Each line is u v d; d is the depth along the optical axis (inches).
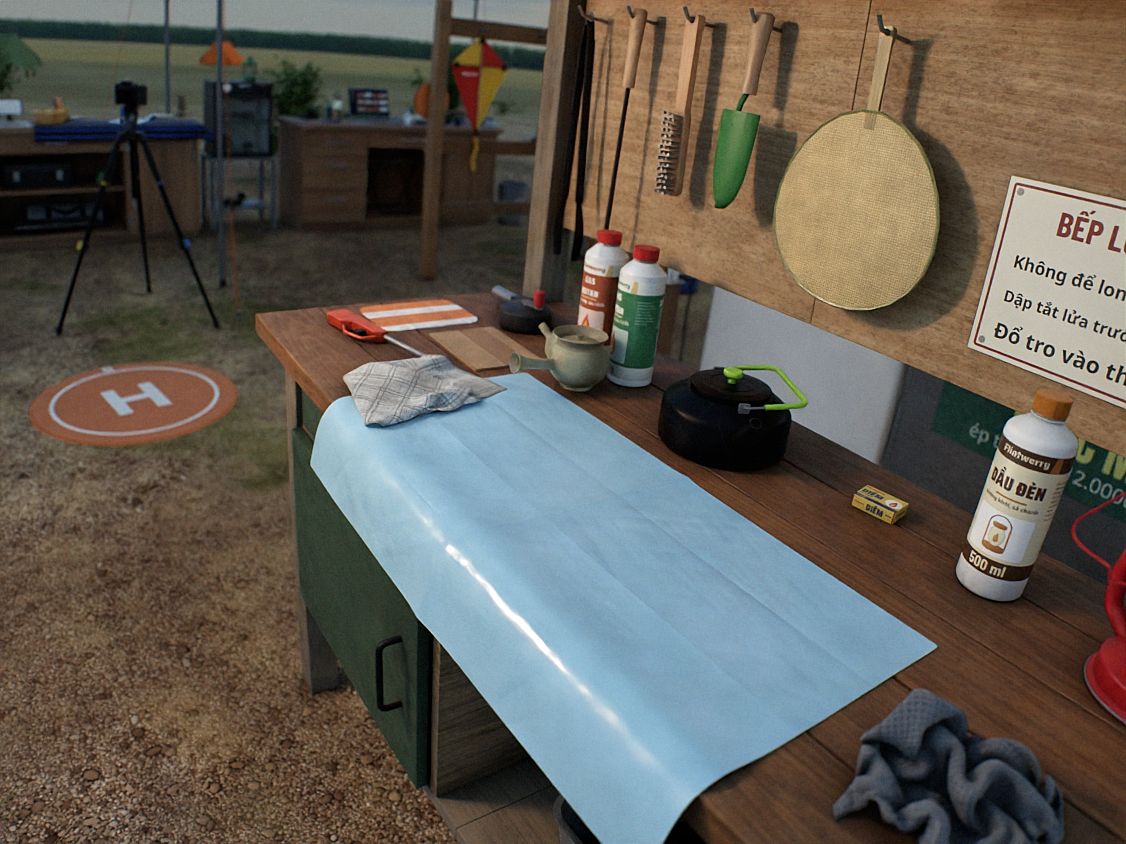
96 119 195.19
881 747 22.70
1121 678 25.01
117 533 82.25
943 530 36.46
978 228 35.24
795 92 42.65
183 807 52.65
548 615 27.84
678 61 49.65
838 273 39.94
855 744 23.45
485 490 35.89
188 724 59.86
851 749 23.24
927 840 18.93
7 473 89.94
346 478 39.04
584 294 51.49
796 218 41.69
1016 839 18.99
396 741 46.47
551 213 61.55
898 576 32.54
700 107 48.72
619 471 38.94
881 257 37.75
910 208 36.10
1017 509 29.65
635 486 37.58
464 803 44.65
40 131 171.91
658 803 21.71
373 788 56.94
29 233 184.99
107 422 105.08
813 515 36.81
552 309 62.95
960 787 20.21
